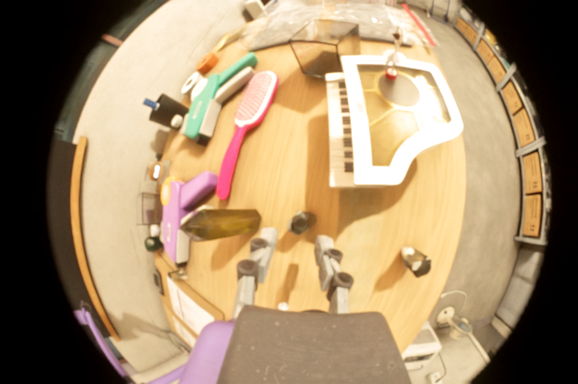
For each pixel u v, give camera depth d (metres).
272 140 0.221
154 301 0.315
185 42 0.251
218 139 0.260
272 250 0.110
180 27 0.189
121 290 0.192
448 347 0.335
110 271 0.172
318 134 0.200
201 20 0.235
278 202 0.210
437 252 0.138
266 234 0.115
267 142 0.224
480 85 0.522
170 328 0.335
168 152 0.333
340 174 0.136
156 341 0.243
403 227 0.158
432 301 0.128
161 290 0.319
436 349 0.286
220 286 0.236
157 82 0.249
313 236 0.192
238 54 0.286
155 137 0.318
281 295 0.198
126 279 0.226
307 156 0.203
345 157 0.140
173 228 0.236
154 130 0.307
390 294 0.153
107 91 0.100
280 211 0.208
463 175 0.130
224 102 0.269
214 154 0.259
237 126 0.219
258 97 0.220
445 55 0.677
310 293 0.186
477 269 0.569
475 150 0.660
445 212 0.139
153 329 0.260
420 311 0.132
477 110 0.610
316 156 0.199
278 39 0.223
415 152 0.094
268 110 0.229
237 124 0.221
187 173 0.285
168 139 0.344
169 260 0.301
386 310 0.151
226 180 0.211
